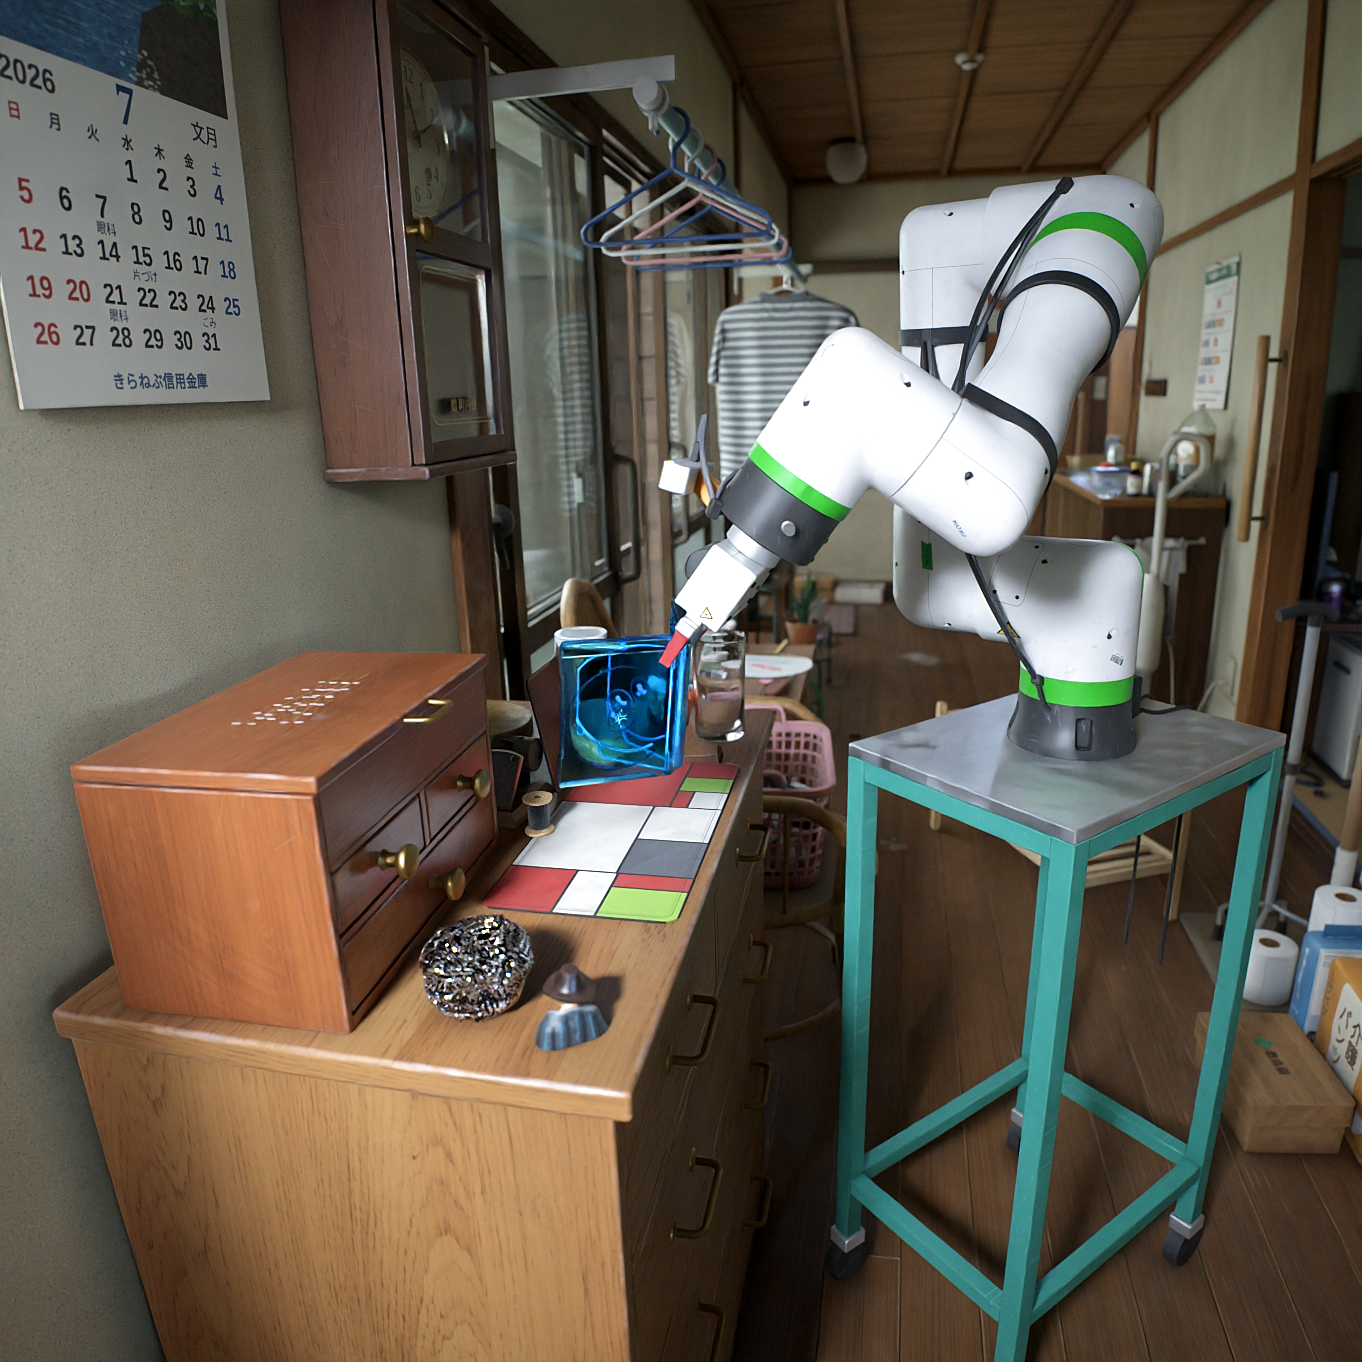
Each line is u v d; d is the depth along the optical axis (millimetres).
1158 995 2127
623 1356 725
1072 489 4092
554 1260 710
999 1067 1923
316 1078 707
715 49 3486
